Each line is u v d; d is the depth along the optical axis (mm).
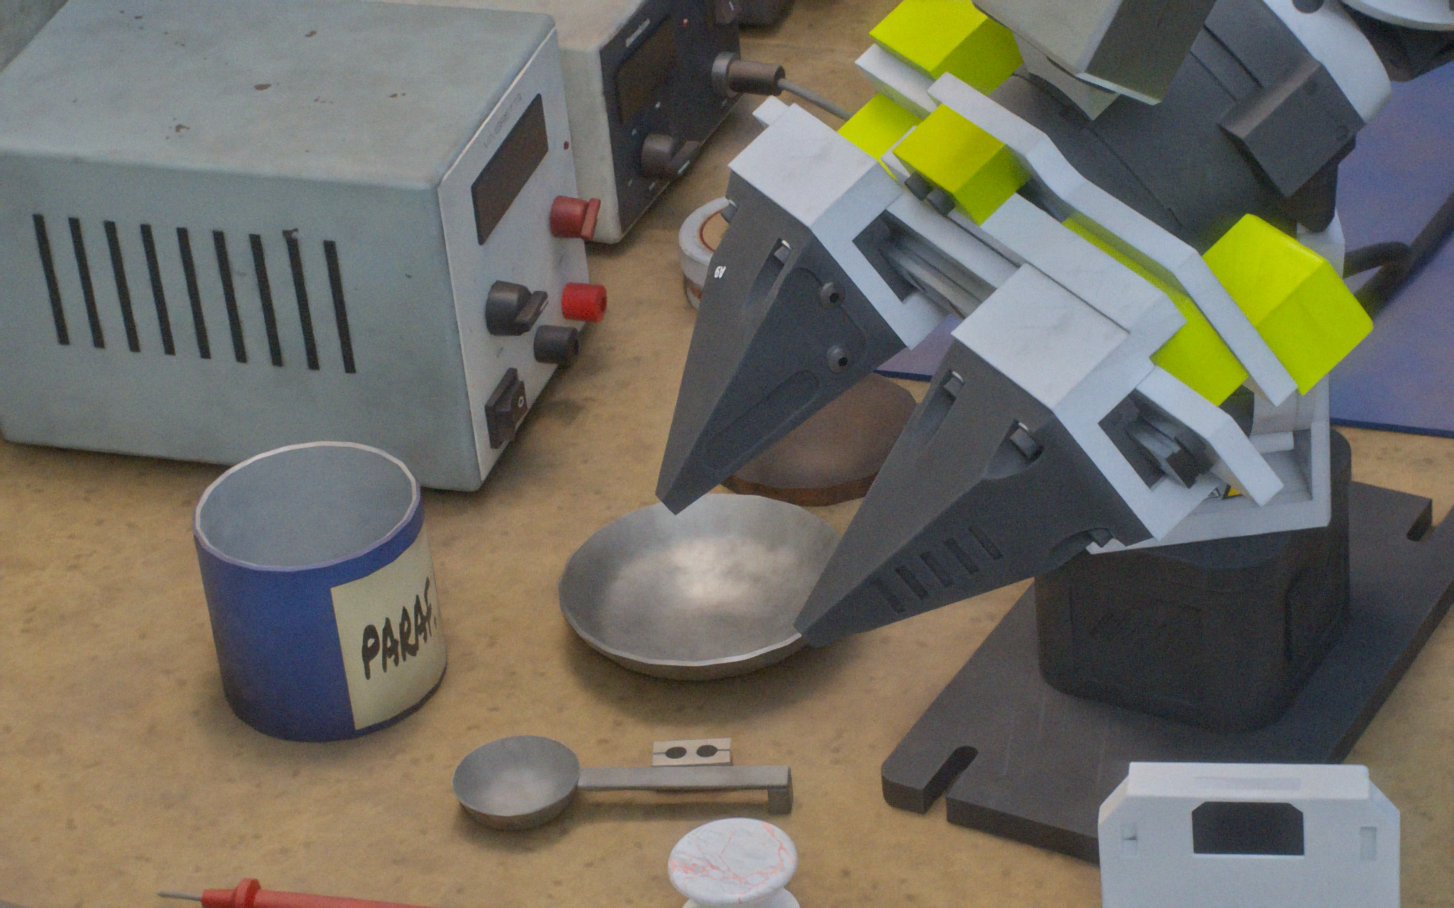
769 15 1770
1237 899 1140
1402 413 1491
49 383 1530
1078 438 792
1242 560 1302
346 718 1388
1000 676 1373
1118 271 802
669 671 1380
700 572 1444
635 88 1618
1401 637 1370
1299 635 1335
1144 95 793
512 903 1315
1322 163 839
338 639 1371
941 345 1558
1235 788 1123
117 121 1483
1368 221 1603
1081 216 828
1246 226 832
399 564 1372
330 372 1486
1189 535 1310
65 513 1523
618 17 1603
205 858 1348
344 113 1472
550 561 1470
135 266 1487
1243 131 830
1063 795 1318
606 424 1540
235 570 1362
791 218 887
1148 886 1141
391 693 1391
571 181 1552
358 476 1419
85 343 1514
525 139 1499
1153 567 1312
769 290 890
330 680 1379
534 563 1470
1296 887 1135
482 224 1467
